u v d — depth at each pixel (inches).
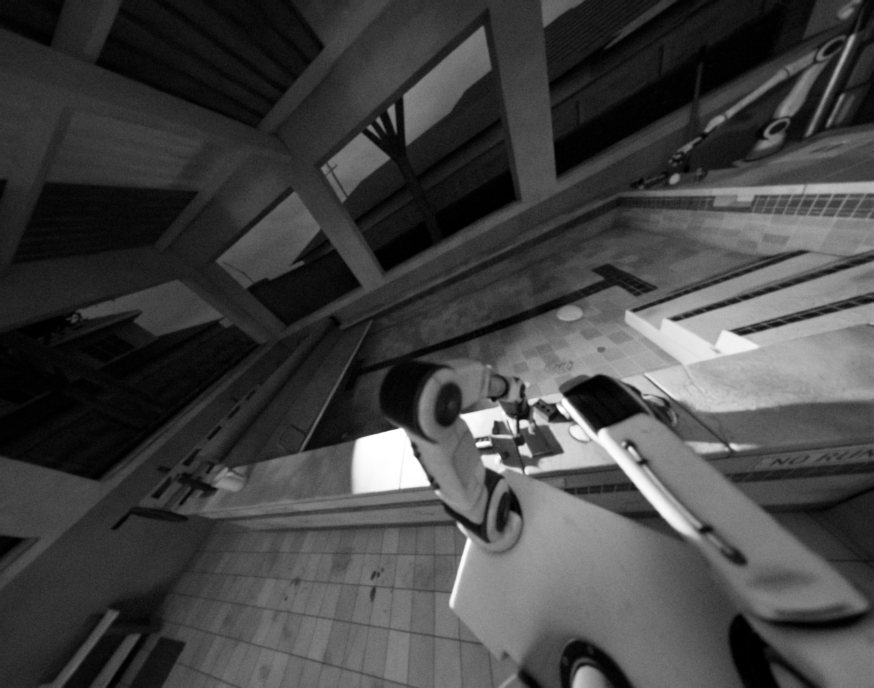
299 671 46.38
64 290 83.08
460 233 105.96
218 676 52.75
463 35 70.84
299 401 88.13
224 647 57.00
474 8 65.33
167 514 49.75
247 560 74.19
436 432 8.18
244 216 106.57
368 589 51.50
